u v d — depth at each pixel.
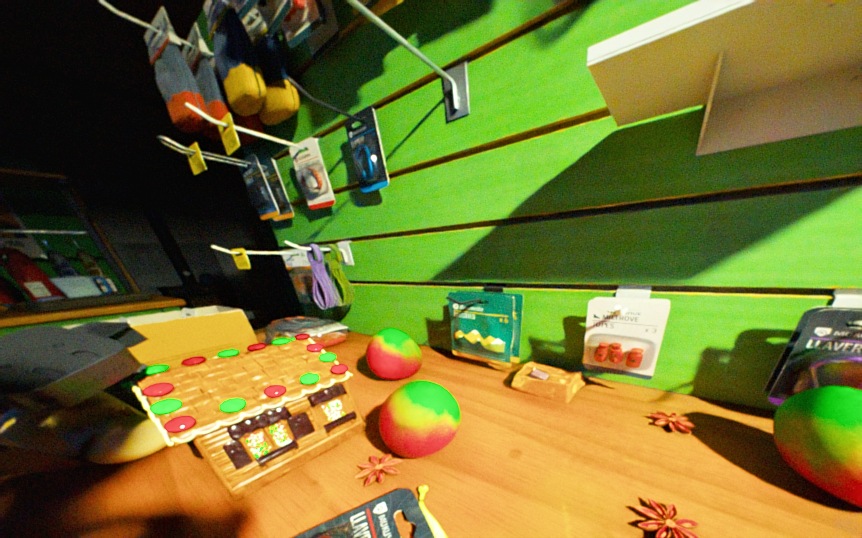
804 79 0.179
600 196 0.267
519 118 0.276
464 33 0.271
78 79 1.831
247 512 0.183
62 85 1.847
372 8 0.284
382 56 0.325
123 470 0.227
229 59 0.359
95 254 2.322
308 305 0.692
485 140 0.302
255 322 3.987
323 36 0.341
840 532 0.153
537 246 0.320
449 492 0.191
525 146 0.284
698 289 0.265
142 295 1.209
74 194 2.179
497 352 0.355
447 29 0.278
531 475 0.202
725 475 0.194
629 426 0.252
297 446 0.213
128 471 0.226
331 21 0.326
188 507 0.189
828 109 0.179
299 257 0.584
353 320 0.606
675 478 0.193
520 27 0.248
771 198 0.209
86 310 1.013
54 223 2.142
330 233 0.521
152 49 0.416
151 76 1.915
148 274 3.227
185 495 0.199
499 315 0.339
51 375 0.134
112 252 2.381
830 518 0.160
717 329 0.260
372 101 0.357
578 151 0.261
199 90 0.414
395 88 0.333
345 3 0.323
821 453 0.162
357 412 0.255
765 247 0.221
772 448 0.217
